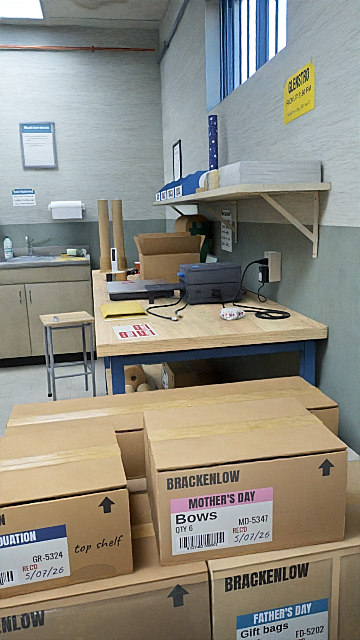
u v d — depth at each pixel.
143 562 0.892
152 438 0.948
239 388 1.379
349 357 1.439
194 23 3.023
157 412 1.071
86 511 0.819
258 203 2.115
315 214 1.573
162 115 4.469
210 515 0.871
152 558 0.902
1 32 4.121
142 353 1.510
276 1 1.911
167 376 2.859
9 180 4.375
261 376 2.238
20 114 4.279
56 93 4.296
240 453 0.878
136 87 4.405
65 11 3.913
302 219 1.690
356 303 1.380
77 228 4.570
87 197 4.528
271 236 1.991
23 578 0.818
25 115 4.288
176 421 1.022
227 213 2.594
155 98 4.453
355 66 1.301
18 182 4.392
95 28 4.244
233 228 2.441
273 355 2.065
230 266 1.969
